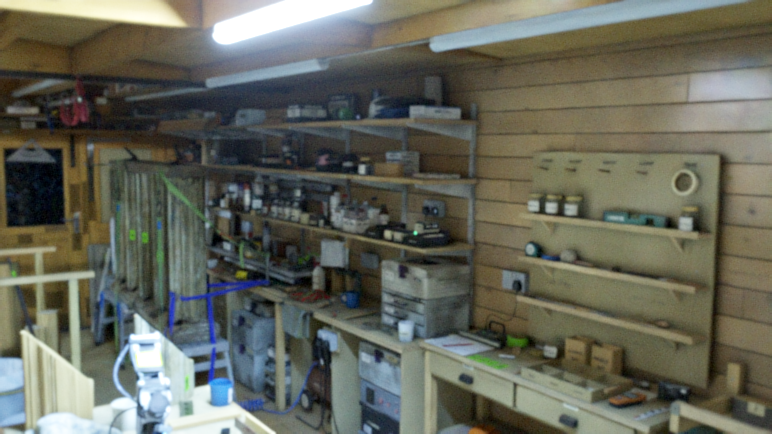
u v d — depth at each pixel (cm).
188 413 250.4
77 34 396.1
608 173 297.5
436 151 399.4
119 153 677.2
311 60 351.0
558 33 290.1
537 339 343.6
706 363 265.7
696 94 270.3
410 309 371.3
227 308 534.4
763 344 254.2
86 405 243.3
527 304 347.9
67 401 235.4
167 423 243.6
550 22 225.5
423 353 359.3
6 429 237.1
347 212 432.3
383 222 426.4
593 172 303.8
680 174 263.2
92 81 451.7
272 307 506.2
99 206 669.9
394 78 429.4
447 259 396.2
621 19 205.9
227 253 559.4
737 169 258.8
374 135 449.9
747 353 259.1
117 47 357.8
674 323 275.8
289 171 464.4
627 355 294.2
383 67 412.7
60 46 439.4
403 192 423.5
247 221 611.5
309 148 518.6
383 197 444.3
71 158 652.7
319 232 512.7
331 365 443.6
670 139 280.2
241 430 236.5
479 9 251.0
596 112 308.6
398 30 290.6
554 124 328.2
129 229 555.4
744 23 249.9
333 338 399.6
